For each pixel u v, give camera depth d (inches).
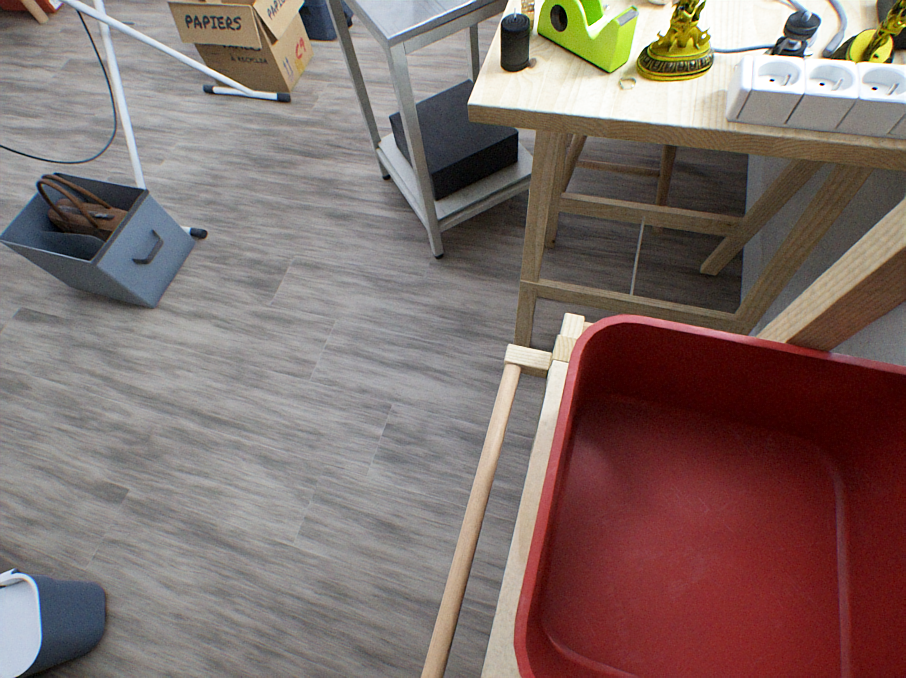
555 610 16.68
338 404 47.65
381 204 58.72
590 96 21.24
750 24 22.15
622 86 21.19
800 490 17.48
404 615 38.83
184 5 61.77
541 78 22.13
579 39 21.71
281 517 43.39
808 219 28.58
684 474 18.17
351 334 51.05
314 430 46.73
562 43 22.63
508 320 49.67
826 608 15.84
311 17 71.86
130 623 40.89
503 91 22.03
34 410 51.31
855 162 19.13
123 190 52.51
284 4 63.75
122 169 67.03
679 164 56.24
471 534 20.04
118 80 52.80
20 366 54.07
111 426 49.42
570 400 14.43
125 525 44.68
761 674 15.28
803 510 17.18
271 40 64.29
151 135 69.63
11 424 50.86
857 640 15.09
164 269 55.48
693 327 15.02
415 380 47.86
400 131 49.72
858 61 19.11
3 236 50.40
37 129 73.37
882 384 14.31
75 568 43.45
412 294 52.42
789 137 19.02
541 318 49.34
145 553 43.34
